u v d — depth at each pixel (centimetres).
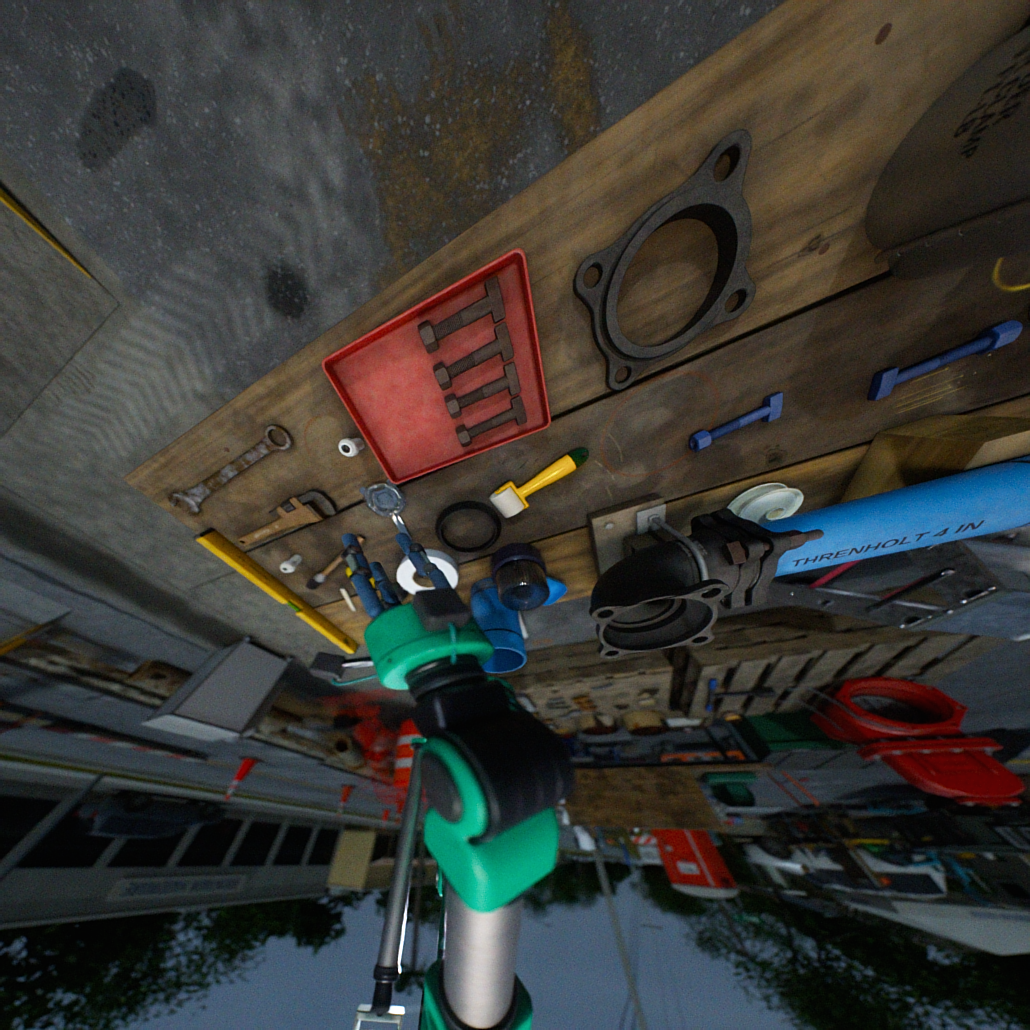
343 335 44.0
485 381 47.0
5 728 414.2
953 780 134.5
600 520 61.6
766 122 29.8
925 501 40.8
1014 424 39.7
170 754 554.2
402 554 76.5
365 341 42.5
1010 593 78.9
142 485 64.9
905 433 46.9
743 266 34.9
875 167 31.4
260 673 228.5
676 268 37.4
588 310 40.6
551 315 41.2
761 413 47.4
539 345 41.0
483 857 17.0
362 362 46.0
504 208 34.6
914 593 154.8
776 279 37.7
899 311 39.2
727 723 230.4
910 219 31.3
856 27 26.2
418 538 72.2
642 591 45.6
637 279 38.3
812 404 47.5
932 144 28.1
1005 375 43.6
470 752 16.4
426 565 29.6
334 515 68.5
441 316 41.6
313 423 53.5
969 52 26.8
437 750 18.0
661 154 31.4
